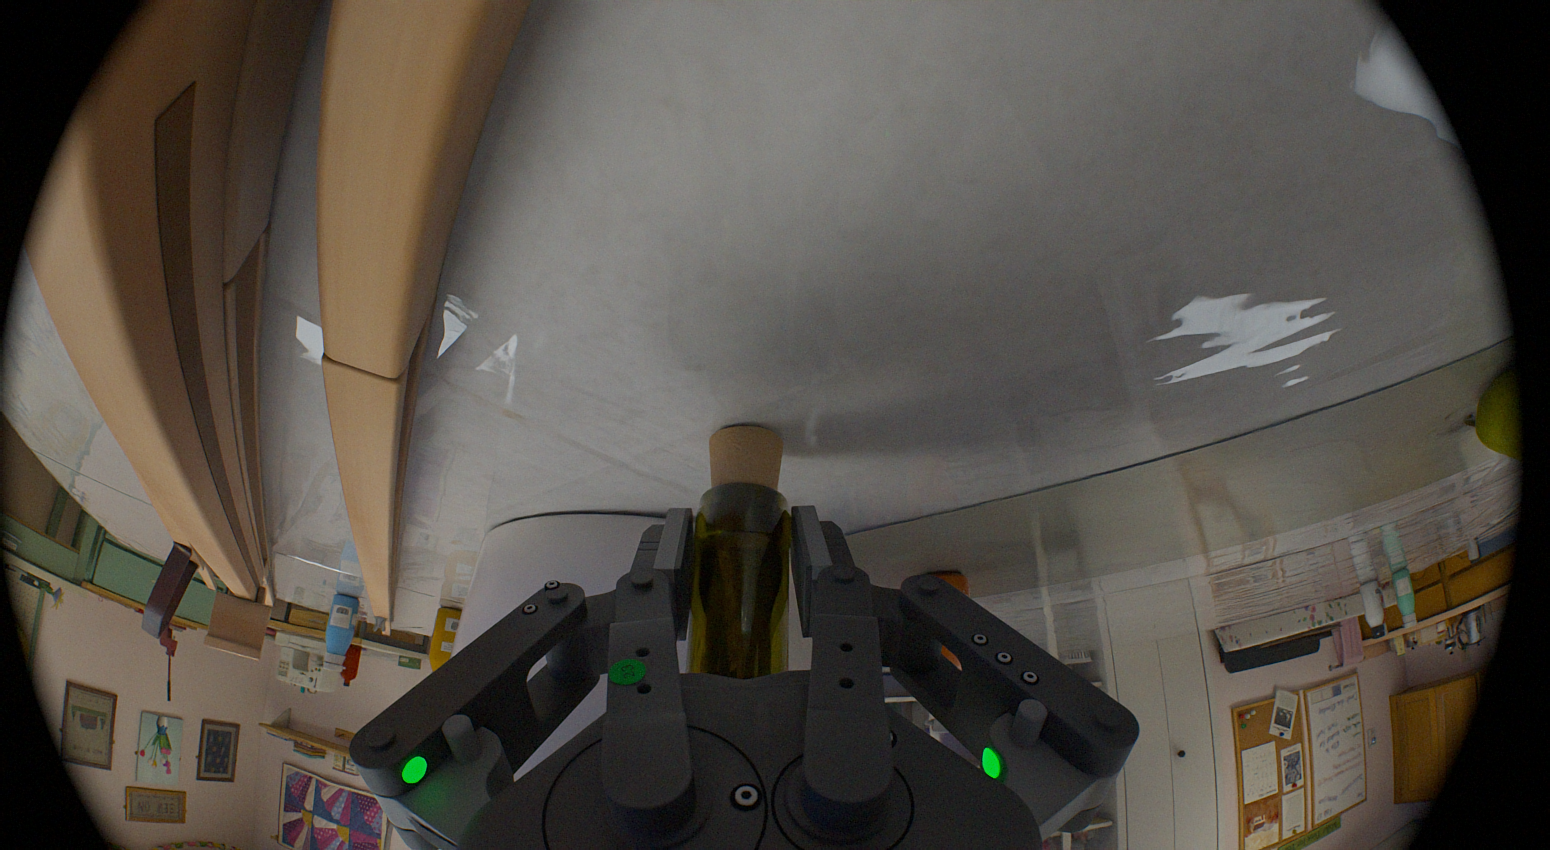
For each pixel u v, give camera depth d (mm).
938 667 118
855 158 84
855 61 68
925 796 67
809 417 162
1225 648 2230
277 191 81
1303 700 2164
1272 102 59
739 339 129
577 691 112
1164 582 399
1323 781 1896
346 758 2311
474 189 88
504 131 78
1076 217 90
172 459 77
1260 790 1976
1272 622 1910
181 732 1840
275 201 83
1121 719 73
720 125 79
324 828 2187
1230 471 188
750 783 71
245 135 53
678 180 89
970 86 70
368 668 2659
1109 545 281
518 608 108
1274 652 2264
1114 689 2101
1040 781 74
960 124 76
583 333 127
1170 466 184
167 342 57
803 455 185
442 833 64
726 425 168
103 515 384
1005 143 78
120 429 64
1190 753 1911
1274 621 1896
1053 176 83
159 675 1797
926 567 318
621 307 119
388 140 51
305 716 2515
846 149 82
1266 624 1950
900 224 96
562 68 69
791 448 181
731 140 81
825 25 64
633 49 67
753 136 81
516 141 80
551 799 66
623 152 83
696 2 61
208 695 2112
